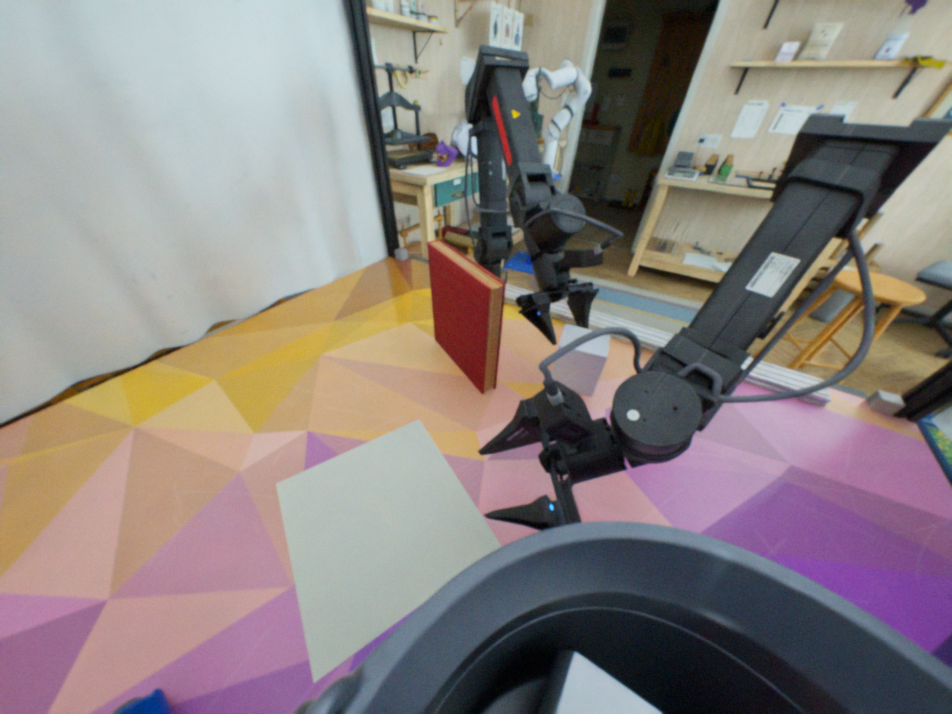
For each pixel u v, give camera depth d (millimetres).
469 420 513
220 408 516
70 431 475
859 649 145
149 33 466
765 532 395
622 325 702
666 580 175
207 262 623
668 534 169
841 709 152
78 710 269
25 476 421
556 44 2626
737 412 544
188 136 535
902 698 138
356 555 361
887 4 1819
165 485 417
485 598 155
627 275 2815
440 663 147
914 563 374
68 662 290
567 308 751
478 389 561
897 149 246
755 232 288
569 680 187
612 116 4220
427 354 636
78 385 1067
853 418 542
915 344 2132
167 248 582
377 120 771
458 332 550
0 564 346
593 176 4692
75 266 489
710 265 2491
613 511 408
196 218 579
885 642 139
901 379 1857
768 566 159
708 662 197
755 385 597
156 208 548
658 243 2841
